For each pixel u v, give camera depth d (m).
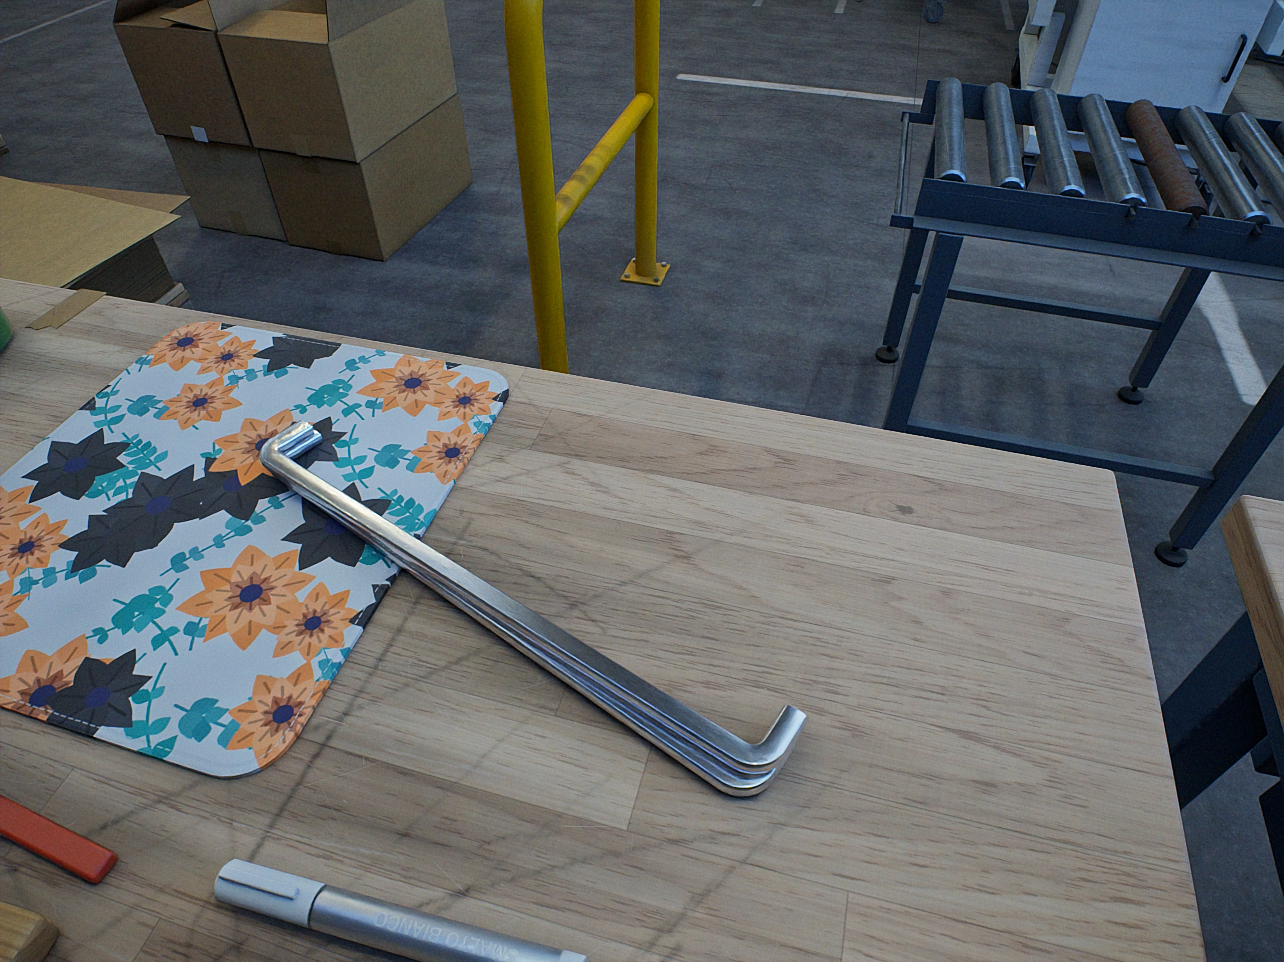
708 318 2.180
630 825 0.318
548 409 0.502
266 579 0.401
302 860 0.307
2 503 0.437
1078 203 1.202
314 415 0.492
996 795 0.327
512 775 0.333
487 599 0.374
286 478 0.431
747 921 0.293
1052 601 0.398
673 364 2.030
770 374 2.003
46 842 0.303
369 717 0.351
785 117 3.226
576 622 0.388
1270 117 3.339
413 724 0.349
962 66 3.720
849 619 0.390
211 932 0.288
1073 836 0.315
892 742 0.344
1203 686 0.488
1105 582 0.406
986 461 0.470
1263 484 1.736
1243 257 1.188
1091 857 0.309
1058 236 1.239
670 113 3.247
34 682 0.357
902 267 1.862
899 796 0.327
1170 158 1.285
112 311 0.580
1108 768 0.335
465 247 2.451
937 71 3.662
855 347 2.089
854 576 0.409
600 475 0.460
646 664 0.371
